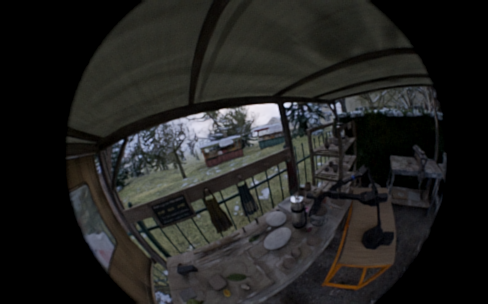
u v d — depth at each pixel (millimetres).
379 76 589
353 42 257
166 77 363
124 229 1366
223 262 572
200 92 680
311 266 908
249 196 943
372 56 293
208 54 350
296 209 755
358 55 383
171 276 378
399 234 434
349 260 373
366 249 364
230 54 388
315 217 744
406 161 795
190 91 537
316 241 585
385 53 188
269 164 1093
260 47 371
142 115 554
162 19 78
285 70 644
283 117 1168
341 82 922
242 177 912
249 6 145
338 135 1044
